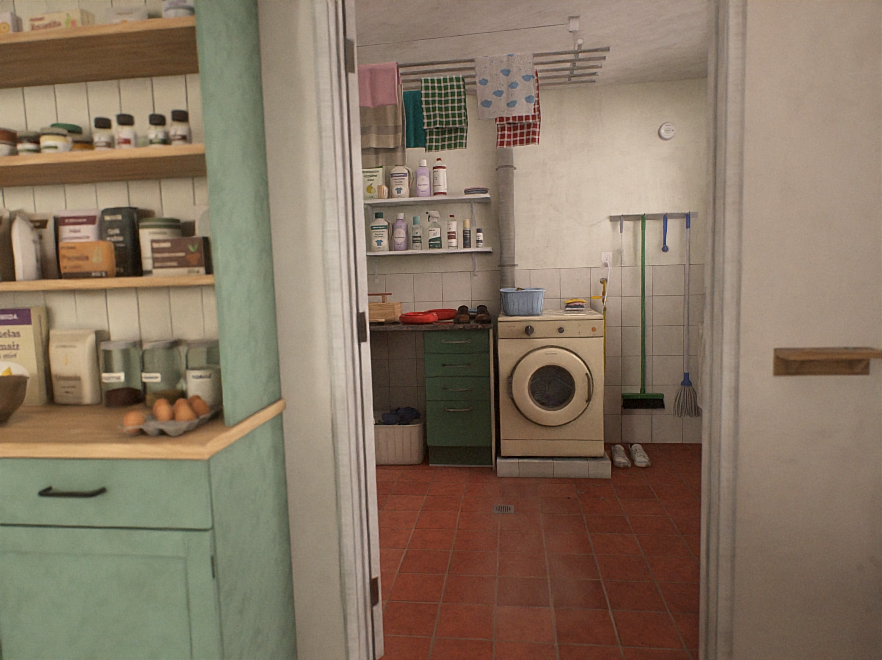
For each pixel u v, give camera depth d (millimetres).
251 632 1431
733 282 1459
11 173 1459
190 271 1424
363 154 2850
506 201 3879
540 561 2476
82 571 1304
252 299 1472
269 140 1584
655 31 2954
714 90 1477
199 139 1585
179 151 1302
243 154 1438
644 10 2702
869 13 1371
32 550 1305
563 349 3390
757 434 1506
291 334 1636
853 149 1406
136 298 1659
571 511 2965
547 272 3998
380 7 2581
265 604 1513
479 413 3571
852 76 1390
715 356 1523
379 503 3150
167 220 1509
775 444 1503
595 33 2954
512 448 3486
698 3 2647
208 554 1251
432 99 2866
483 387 3550
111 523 1272
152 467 1245
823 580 1525
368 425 1795
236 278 1389
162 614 1290
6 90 1641
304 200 1590
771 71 1410
